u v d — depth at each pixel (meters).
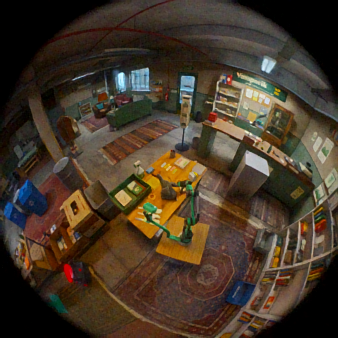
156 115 4.869
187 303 0.852
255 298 0.614
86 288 0.759
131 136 3.537
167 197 1.190
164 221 1.071
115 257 1.303
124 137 3.504
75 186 1.937
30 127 2.385
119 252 1.372
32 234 0.926
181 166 1.580
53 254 0.923
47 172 2.347
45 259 0.657
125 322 0.463
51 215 1.486
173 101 4.644
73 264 0.901
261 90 2.195
